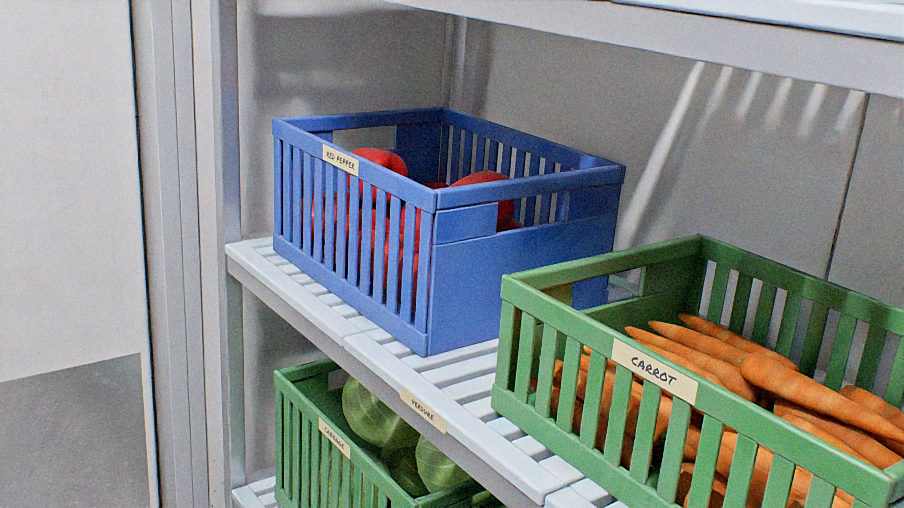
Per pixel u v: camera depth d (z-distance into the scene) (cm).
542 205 124.1
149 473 157.2
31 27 123.2
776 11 52.2
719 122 114.6
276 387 137.7
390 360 100.0
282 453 142.8
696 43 57.7
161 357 149.5
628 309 98.6
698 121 117.3
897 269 98.3
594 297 115.2
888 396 86.6
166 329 144.5
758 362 83.0
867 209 100.1
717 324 102.3
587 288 113.8
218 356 152.1
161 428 156.4
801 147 105.6
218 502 162.0
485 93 153.2
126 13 130.1
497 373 89.3
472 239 99.4
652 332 102.7
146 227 144.8
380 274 105.7
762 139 109.8
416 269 104.4
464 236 98.4
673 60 119.1
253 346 155.6
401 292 102.4
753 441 64.7
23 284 133.8
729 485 67.1
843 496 69.9
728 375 87.4
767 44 53.5
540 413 84.6
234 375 141.1
